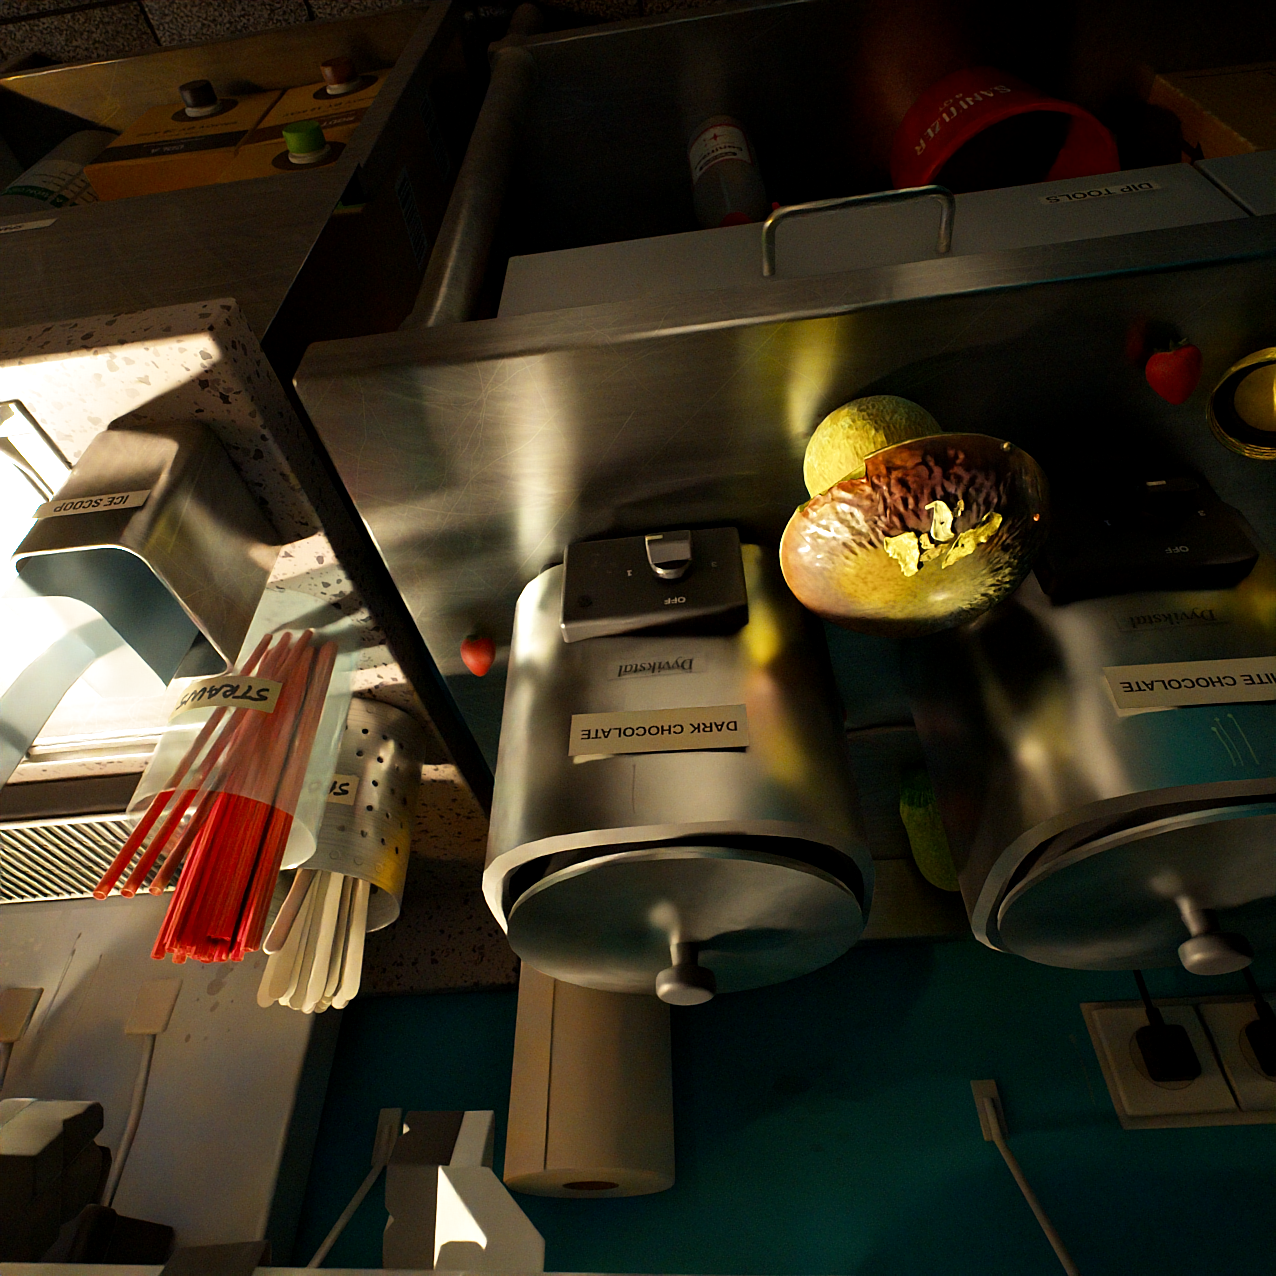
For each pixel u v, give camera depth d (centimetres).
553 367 42.1
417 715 64.4
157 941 44.7
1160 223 48.2
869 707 64.4
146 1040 62.1
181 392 42.9
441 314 50.9
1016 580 39.6
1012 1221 65.8
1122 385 43.4
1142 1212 65.1
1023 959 78.4
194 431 43.2
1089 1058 72.4
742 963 45.0
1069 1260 54.7
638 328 41.3
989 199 52.9
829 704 43.5
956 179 97.9
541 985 66.3
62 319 50.7
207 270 52.7
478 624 56.6
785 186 98.8
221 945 45.0
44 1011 72.4
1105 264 39.5
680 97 91.7
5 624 55.7
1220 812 35.0
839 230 52.9
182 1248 9.9
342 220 74.1
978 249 49.0
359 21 96.0
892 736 67.5
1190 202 49.3
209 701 47.3
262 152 85.9
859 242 51.5
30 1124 13.3
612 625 44.2
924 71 90.2
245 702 47.4
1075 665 40.0
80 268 55.7
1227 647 39.1
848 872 40.8
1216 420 43.8
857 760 70.1
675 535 43.8
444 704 68.4
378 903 61.7
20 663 58.8
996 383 43.2
